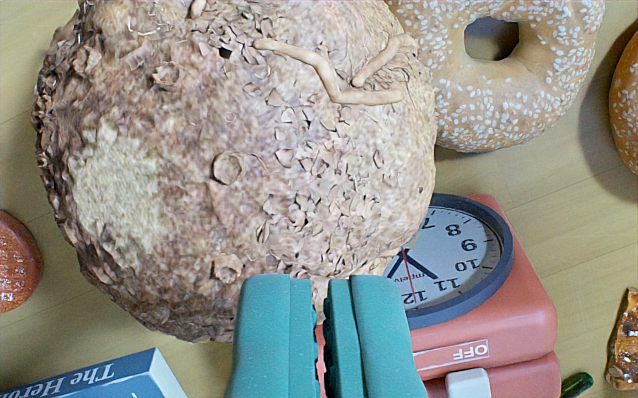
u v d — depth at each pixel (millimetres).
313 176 152
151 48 151
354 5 169
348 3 164
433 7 224
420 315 214
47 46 253
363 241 169
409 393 79
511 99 243
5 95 261
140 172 151
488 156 282
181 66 148
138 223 157
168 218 153
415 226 178
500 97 243
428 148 176
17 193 282
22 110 265
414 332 218
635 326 323
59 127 164
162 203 152
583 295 319
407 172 168
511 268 233
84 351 325
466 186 289
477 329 216
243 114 146
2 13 246
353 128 156
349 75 160
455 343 217
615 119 261
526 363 227
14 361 326
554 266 311
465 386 215
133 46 152
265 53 147
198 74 148
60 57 170
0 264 289
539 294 221
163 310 172
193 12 152
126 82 152
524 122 246
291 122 148
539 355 222
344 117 155
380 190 165
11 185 280
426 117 182
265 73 148
